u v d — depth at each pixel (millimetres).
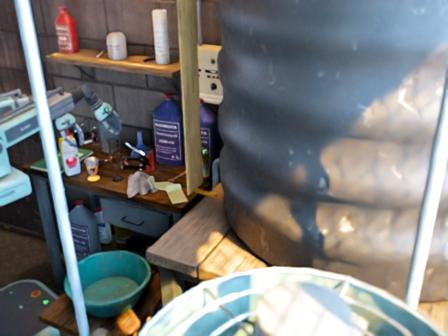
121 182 2496
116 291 2094
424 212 935
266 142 1286
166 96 2520
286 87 1170
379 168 1133
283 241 1361
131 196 2370
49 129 1162
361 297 889
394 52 1001
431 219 937
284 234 1328
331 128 1130
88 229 2862
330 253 1262
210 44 2444
